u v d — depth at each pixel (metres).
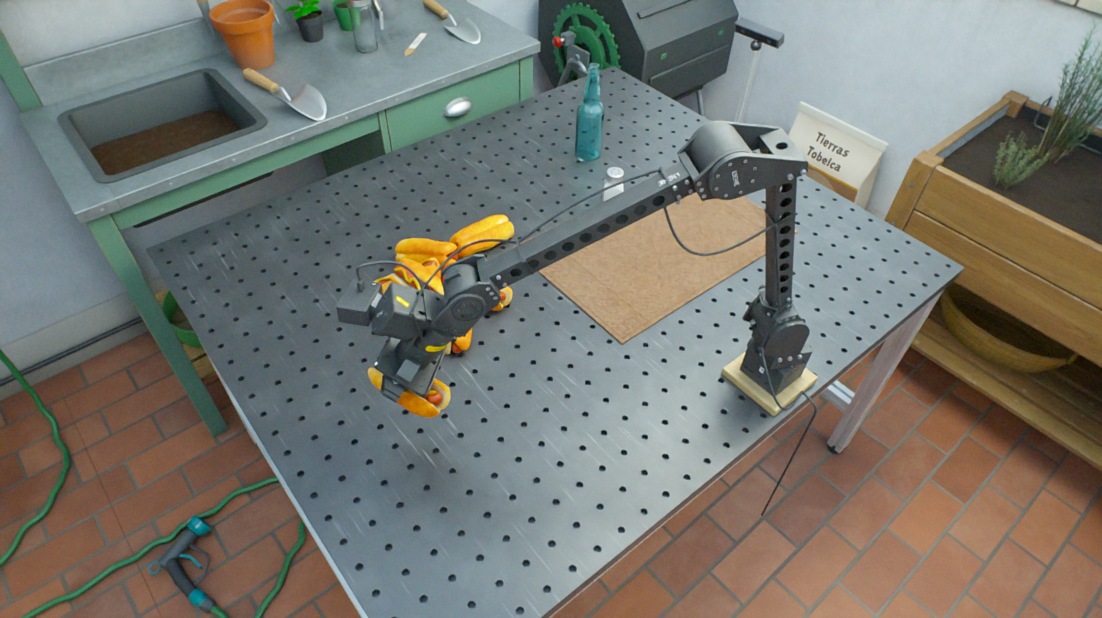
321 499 1.120
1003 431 2.152
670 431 1.225
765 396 1.261
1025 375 2.037
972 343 2.058
